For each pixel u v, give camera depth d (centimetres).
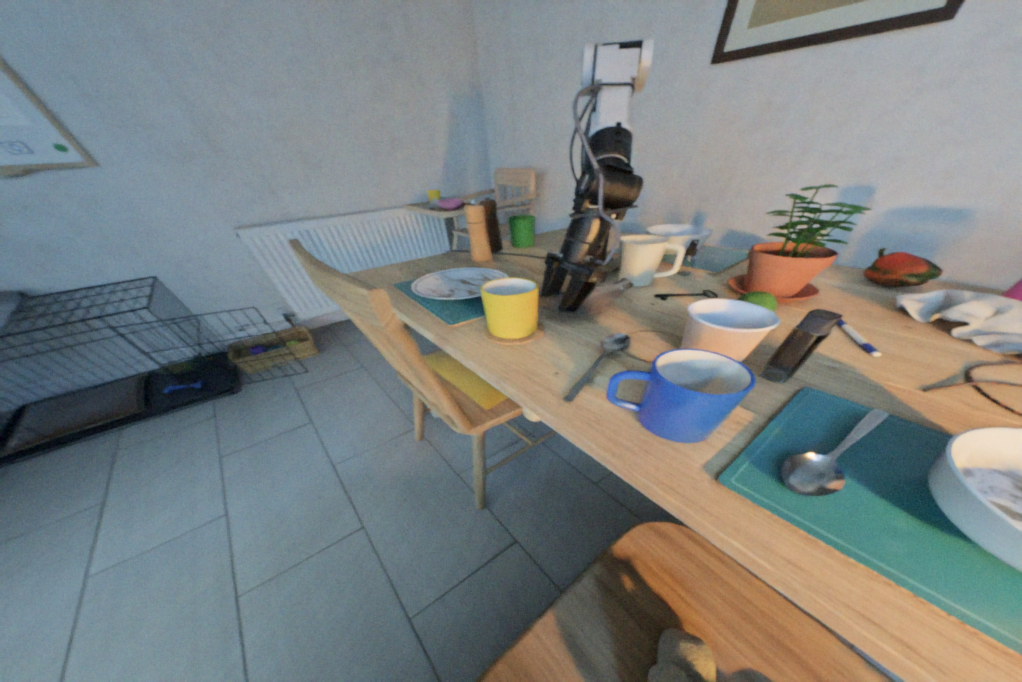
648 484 29.0
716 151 115.3
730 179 116.6
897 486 27.1
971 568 21.8
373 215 172.9
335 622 74.0
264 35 125.1
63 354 145.3
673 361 33.1
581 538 87.3
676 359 33.0
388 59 149.3
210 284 160.4
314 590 79.6
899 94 81.5
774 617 40.8
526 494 99.1
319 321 200.2
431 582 80.0
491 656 67.9
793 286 56.2
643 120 127.1
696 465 30.3
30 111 106.4
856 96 86.5
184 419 135.0
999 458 25.7
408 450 115.8
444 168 190.9
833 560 23.1
